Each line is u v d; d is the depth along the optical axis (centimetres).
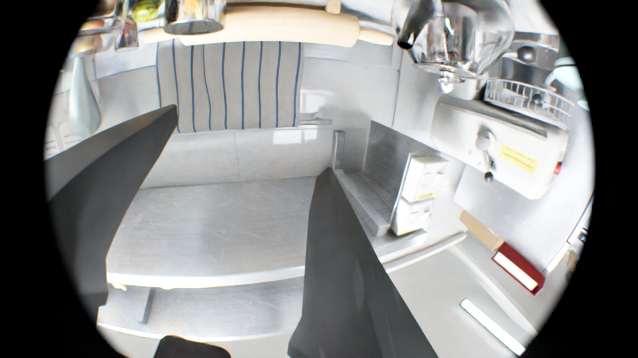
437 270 225.9
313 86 52.9
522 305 122.3
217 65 36.4
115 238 28.9
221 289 55.3
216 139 51.1
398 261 107.9
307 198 52.5
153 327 35.2
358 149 66.2
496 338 101.0
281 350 132.2
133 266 24.7
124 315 33.7
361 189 58.3
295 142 58.6
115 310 33.4
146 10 14.4
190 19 14.7
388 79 58.1
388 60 53.2
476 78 17.6
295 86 45.6
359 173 68.2
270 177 61.1
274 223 42.5
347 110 59.0
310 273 6.3
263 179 60.7
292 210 47.4
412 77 60.1
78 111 22.3
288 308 52.6
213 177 55.4
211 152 52.1
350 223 5.6
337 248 5.3
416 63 19.1
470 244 268.1
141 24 22.5
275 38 27.4
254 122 46.5
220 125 43.7
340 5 26.6
